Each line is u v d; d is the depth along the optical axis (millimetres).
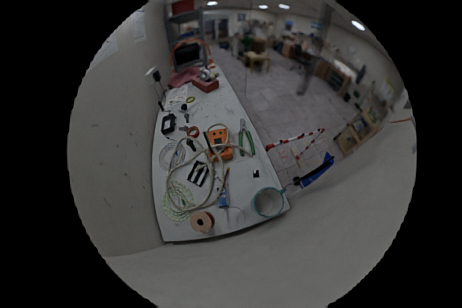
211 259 142
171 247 225
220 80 672
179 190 341
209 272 91
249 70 2402
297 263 69
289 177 1200
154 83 475
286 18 2279
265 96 1851
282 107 1736
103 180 109
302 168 1253
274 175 388
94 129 86
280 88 2039
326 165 418
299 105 1813
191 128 449
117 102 184
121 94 199
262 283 54
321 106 1903
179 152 408
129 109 266
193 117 501
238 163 404
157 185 344
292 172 1228
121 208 146
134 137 302
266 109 1683
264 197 346
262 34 1822
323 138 1491
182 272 83
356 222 65
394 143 85
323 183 565
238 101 560
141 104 361
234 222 311
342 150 1356
